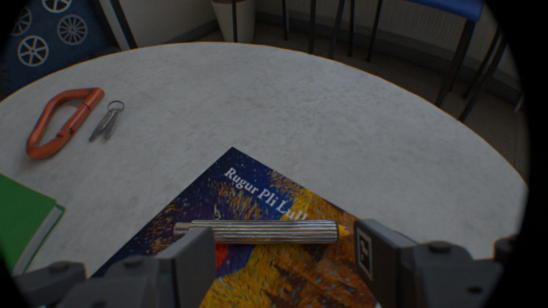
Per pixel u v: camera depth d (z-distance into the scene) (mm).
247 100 217
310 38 873
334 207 139
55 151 190
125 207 152
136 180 167
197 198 151
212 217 142
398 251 58
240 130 191
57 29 983
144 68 280
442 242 50
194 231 92
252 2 1308
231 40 1456
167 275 61
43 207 143
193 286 73
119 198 157
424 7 922
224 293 113
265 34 1561
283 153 171
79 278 52
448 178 144
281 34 1539
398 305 57
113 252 132
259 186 153
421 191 140
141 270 53
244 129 191
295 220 124
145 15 1276
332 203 140
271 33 1564
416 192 140
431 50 1081
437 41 972
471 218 124
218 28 1687
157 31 1375
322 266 118
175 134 195
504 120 864
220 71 256
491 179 139
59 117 232
